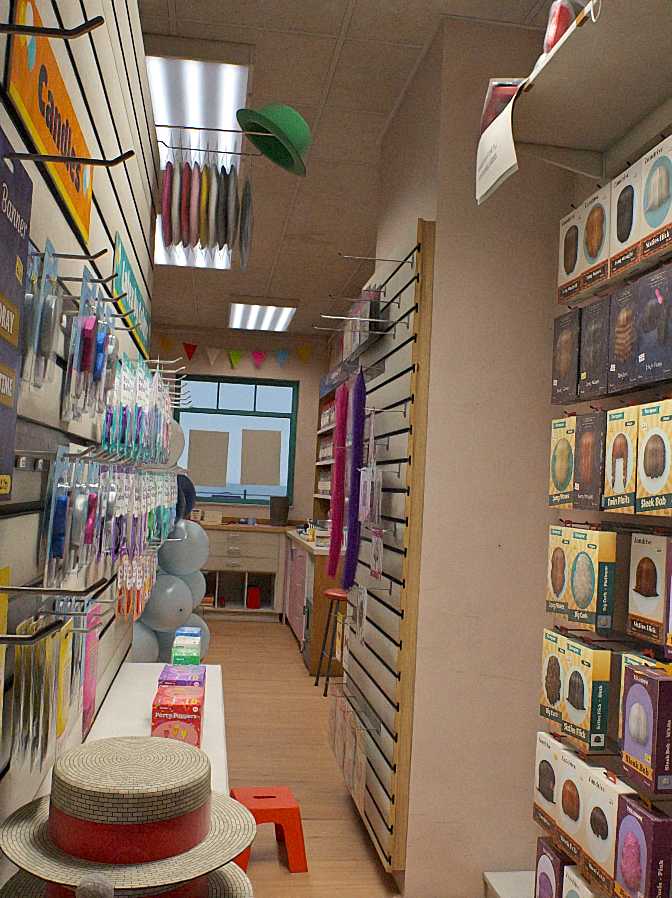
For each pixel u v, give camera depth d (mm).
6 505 938
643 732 1933
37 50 920
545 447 2926
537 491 2918
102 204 1538
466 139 2919
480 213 2918
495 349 2911
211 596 8590
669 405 1924
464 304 2901
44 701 962
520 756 2884
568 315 2498
